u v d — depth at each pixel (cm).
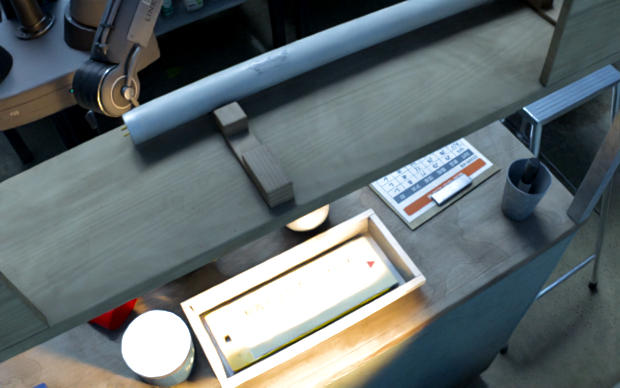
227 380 75.5
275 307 84.1
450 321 91.1
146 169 51.9
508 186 87.6
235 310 84.1
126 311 85.6
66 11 102.6
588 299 172.9
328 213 95.1
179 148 53.2
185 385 78.7
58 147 221.7
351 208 95.5
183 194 50.0
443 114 54.3
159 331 77.1
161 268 45.7
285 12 265.5
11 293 37.5
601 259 181.1
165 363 74.3
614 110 128.8
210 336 82.9
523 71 57.7
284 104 55.9
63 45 105.0
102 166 52.4
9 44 107.0
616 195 196.2
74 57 102.4
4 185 51.6
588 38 53.6
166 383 76.7
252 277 85.6
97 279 45.3
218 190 50.1
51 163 53.0
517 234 91.0
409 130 53.3
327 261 88.4
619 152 76.2
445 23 62.7
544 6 63.1
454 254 89.5
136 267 45.8
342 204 96.1
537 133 116.9
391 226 93.1
